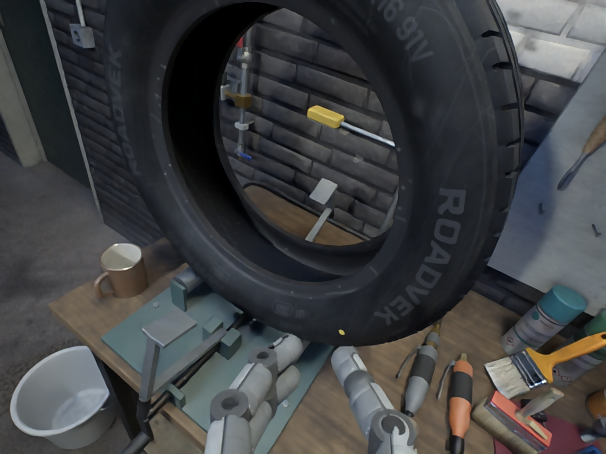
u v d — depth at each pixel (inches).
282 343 7.42
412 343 29.53
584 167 25.80
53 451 46.80
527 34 24.57
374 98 32.64
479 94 10.32
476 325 32.50
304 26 33.03
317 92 35.67
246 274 23.74
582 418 26.83
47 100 81.06
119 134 21.92
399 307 16.00
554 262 30.26
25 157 93.42
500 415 23.13
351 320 18.48
